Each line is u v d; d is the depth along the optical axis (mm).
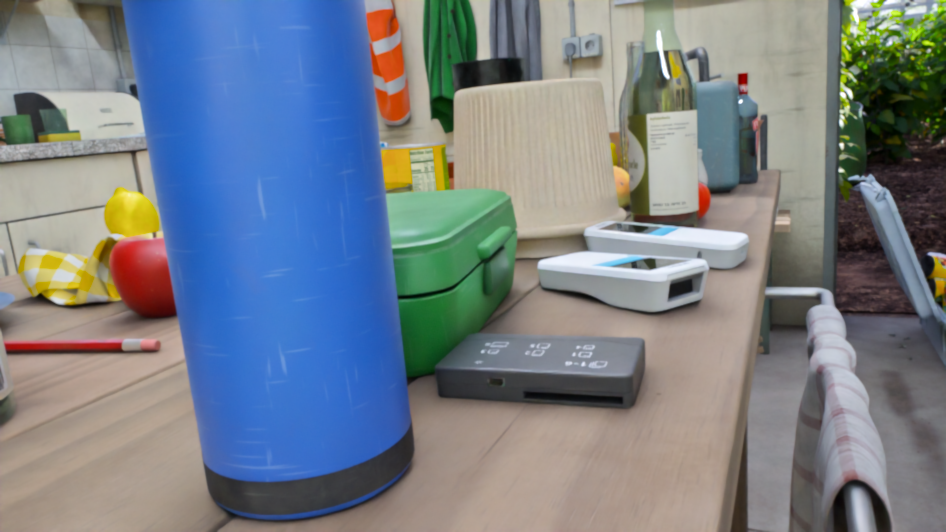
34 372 416
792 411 1945
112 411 344
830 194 2506
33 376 409
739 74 988
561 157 599
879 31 7672
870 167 6585
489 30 2724
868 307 2785
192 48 199
